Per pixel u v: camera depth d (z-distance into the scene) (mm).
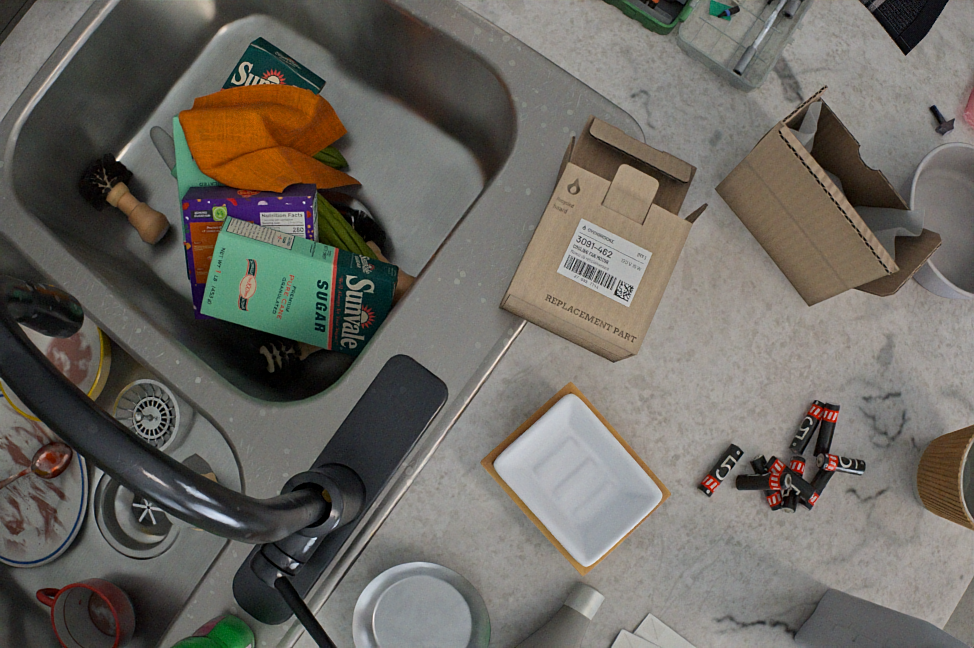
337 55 940
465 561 693
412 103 934
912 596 700
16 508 867
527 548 696
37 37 741
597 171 733
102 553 871
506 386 713
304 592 675
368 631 666
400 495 695
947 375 728
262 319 792
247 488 691
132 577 868
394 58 867
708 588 696
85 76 784
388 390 700
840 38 769
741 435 714
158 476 354
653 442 711
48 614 843
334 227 836
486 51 749
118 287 730
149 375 895
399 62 869
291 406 703
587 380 716
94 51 771
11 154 728
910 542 707
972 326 736
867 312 733
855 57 767
